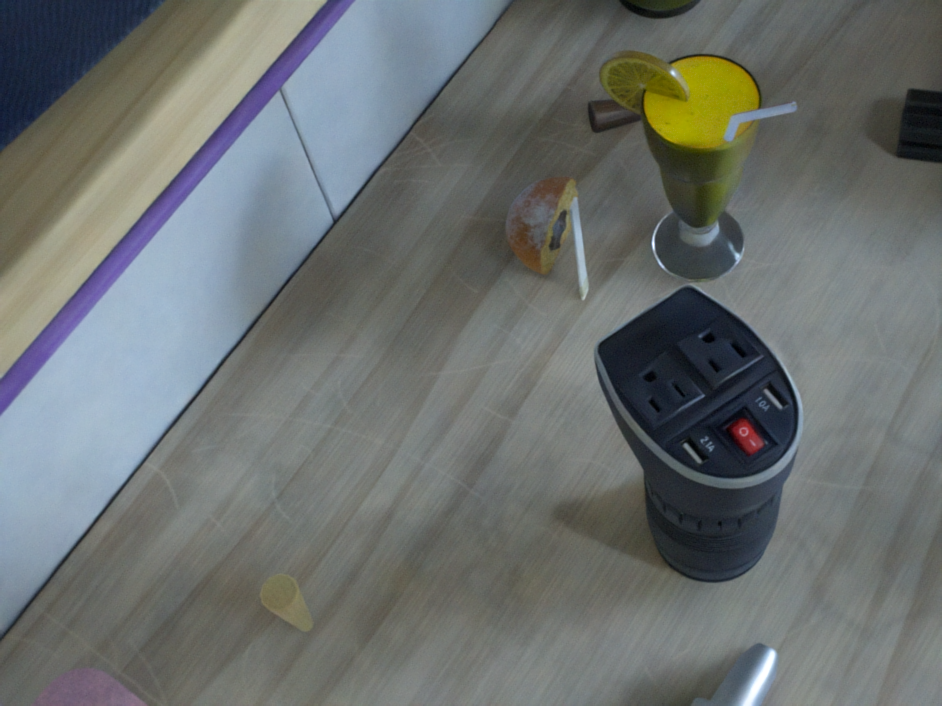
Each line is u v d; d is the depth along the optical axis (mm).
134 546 768
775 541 722
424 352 800
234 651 733
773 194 818
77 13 323
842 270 789
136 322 729
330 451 779
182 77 317
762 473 575
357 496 765
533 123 864
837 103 841
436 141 867
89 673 733
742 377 597
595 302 800
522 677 707
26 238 302
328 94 783
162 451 793
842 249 795
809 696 684
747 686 665
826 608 703
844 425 746
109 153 310
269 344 816
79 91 319
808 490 733
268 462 781
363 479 769
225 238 763
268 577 750
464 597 730
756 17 879
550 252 803
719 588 715
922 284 779
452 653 718
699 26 881
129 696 725
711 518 622
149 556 764
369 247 838
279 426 791
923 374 754
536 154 853
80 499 762
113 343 720
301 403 795
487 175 851
